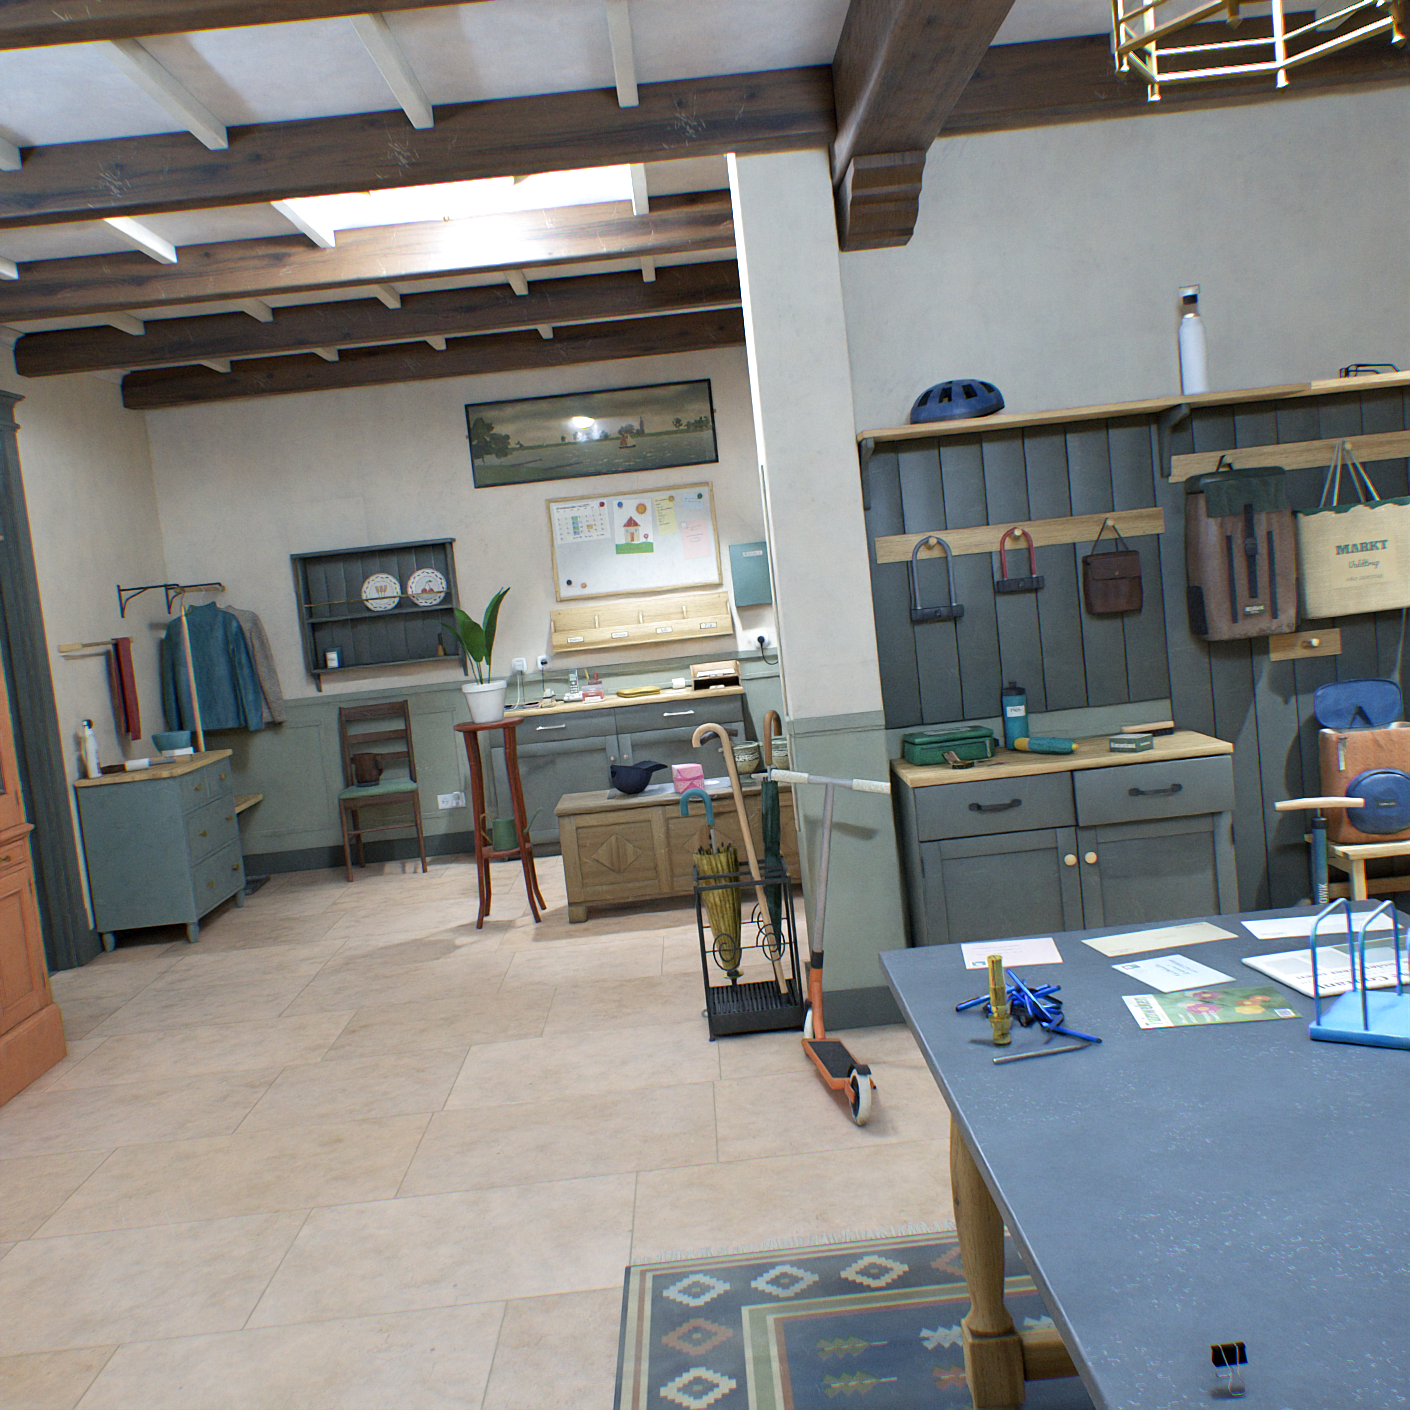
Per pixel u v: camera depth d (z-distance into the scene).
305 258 5.552
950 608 4.687
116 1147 4.380
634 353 8.160
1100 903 4.423
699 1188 3.642
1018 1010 2.153
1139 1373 1.236
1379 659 4.778
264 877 8.499
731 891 4.933
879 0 3.357
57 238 5.262
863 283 4.672
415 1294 3.251
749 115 4.273
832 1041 4.368
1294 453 4.714
